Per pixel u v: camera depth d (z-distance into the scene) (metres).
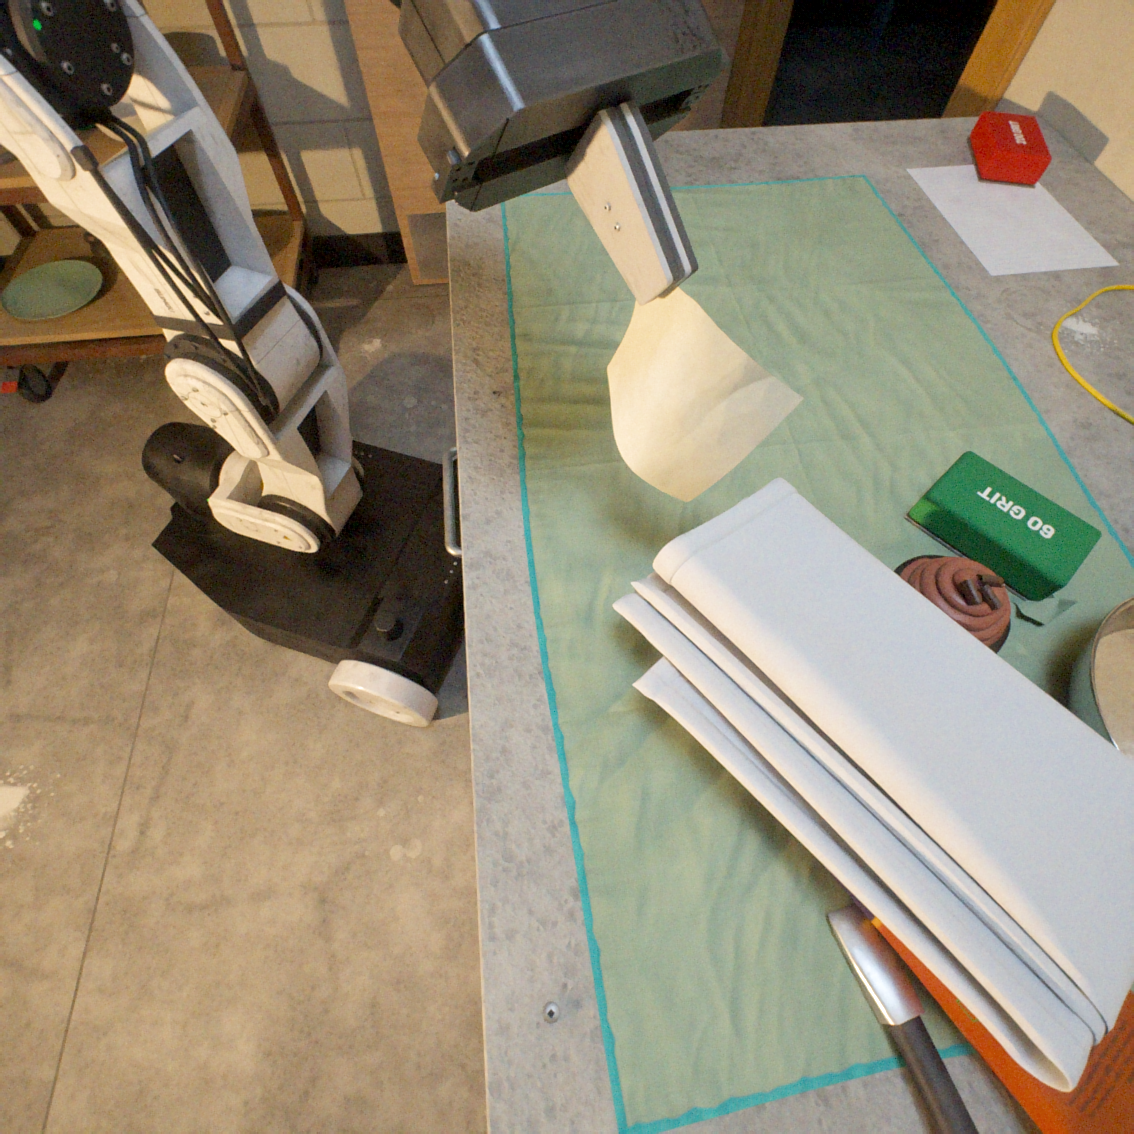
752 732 0.255
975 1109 0.242
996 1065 0.231
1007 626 0.310
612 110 0.202
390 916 1.007
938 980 0.241
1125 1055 0.227
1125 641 0.331
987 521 0.352
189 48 1.388
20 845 1.053
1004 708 0.256
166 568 1.335
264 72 1.444
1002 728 0.252
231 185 0.627
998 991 0.199
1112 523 0.388
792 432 0.422
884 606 0.279
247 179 1.643
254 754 1.136
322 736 1.154
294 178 1.656
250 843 1.059
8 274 1.533
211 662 1.226
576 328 0.475
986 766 0.241
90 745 1.140
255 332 0.708
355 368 1.660
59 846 1.053
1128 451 0.419
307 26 1.382
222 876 1.033
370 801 1.097
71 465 1.476
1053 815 0.233
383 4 1.257
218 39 1.381
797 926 0.272
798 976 0.263
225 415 0.740
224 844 1.058
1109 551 0.376
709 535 0.289
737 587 0.272
